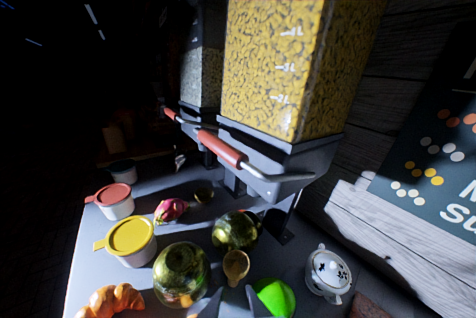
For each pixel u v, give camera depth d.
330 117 0.214
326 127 0.220
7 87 5.393
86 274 0.295
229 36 0.209
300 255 0.412
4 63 5.040
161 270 0.241
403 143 0.269
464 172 0.205
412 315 0.273
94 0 2.662
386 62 0.264
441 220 0.238
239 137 0.241
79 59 4.023
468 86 0.184
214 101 0.361
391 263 0.327
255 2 0.157
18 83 5.584
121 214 0.439
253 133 0.210
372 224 0.352
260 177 0.147
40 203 1.317
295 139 0.175
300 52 0.134
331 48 0.141
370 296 0.313
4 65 5.064
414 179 0.264
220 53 0.313
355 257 0.409
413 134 0.253
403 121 0.267
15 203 1.251
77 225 1.190
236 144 0.252
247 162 0.165
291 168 0.191
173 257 0.264
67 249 0.991
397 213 0.304
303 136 0.184
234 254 0.332
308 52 0.128
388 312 0.281
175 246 0.283
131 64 2.479
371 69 0.288
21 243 0.942
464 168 0.205
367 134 0.326
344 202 0.405
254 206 0.587
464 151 0.202
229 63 0.225
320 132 0.213
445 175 0.226
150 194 0.577
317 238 0.469
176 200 0.471
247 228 0.351
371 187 0.335
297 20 0.127
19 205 1.240
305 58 0.132
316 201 0.483
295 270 0.372
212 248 0.412
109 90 4.916
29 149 2.287
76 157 2.242
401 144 0.272
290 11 0.129
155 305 0.271
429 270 0.267
